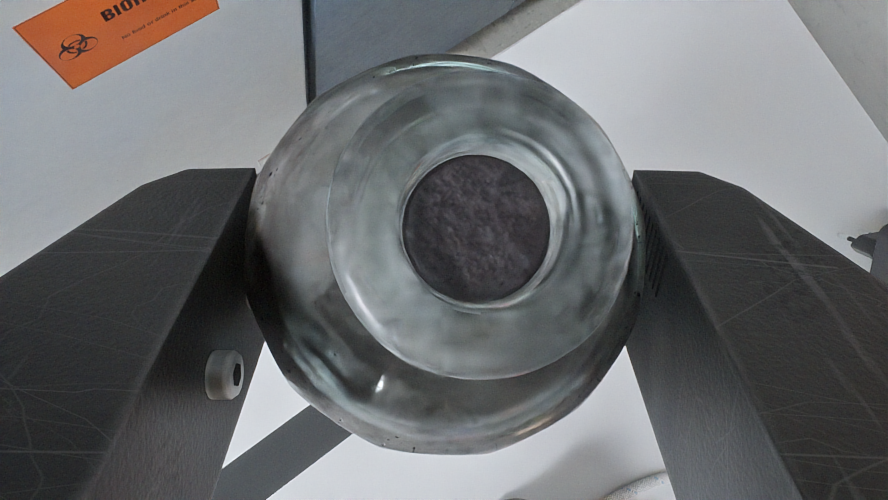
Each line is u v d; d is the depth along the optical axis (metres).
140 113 0.586
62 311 0.068
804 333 0.067
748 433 0.060
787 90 0.476
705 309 0.069
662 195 0.090
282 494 0.360
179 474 0.068
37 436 0.054
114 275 0.073
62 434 0.055
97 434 0.055
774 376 0.061
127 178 0.693
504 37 1.245
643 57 0.452
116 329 0.066
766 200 0.458
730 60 0.468
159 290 0.071
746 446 0.060
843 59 1.151
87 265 0.075
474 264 0.055
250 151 0.880
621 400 0.413
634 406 0.414
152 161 0.697
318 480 0.366
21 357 0.062
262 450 0.361
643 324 0.091
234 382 0.077
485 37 1.236
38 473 0.051
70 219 0.691
